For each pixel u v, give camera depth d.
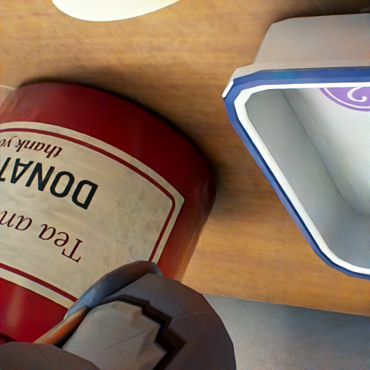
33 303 0.282
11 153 0.312
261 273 0.407
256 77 0.240
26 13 0.302
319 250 0.308
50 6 0.294
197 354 0.079
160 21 0.280
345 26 0.242
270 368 0.434
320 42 0.242
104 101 0.320
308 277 0.394
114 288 0.085
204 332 0.081
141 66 0.305
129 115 0.319
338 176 0.308
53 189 0.301
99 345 0.077
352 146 0.293
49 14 0.298
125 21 0.287
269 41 0.254
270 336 0.445
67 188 0.302
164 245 0.316
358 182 0.309
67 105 0.319
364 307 0.400
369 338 0.423
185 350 0.078
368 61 0.225
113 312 0.081
